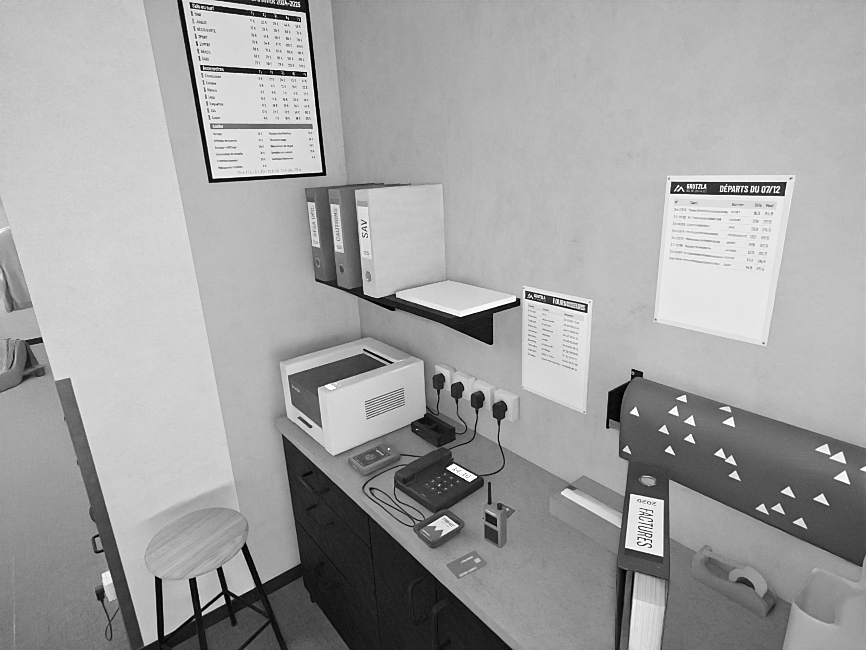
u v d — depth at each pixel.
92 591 2.376
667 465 1.103
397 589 1.469
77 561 2.564
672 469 1.096
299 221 2.026
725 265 1.030
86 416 1.717
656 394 1.106
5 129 1.444
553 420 1.502
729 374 1.076
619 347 1.270
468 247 1.623
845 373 0.918
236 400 2.024
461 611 1.213
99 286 1.660
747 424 0.971
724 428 0.994
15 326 5.752
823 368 0.942
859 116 0.827
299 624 2.151
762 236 0.967
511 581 1.169
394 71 1.716
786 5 0.868
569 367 1.404
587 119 1.201
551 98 1.264
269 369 2.082
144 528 1.913
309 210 1.798
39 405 4.321
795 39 0.869
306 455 1.761
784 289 0.963
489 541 1.283
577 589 1.140
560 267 1.357
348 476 1.586
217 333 1.923
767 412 1.035
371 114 1.875
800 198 0.912
